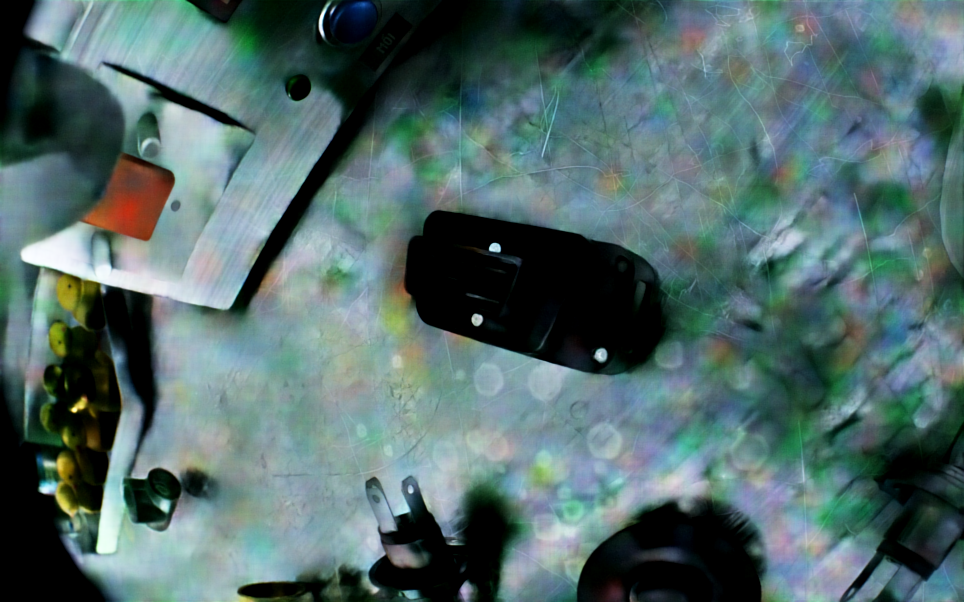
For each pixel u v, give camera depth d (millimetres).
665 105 186
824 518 134
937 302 134
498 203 204
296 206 256
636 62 194
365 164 240
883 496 128
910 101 149
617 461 165
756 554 140
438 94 230
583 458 170
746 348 157
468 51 229
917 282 138
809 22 169
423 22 235
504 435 183
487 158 211
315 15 191
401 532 154
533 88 210
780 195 163
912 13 152
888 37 155
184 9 144
